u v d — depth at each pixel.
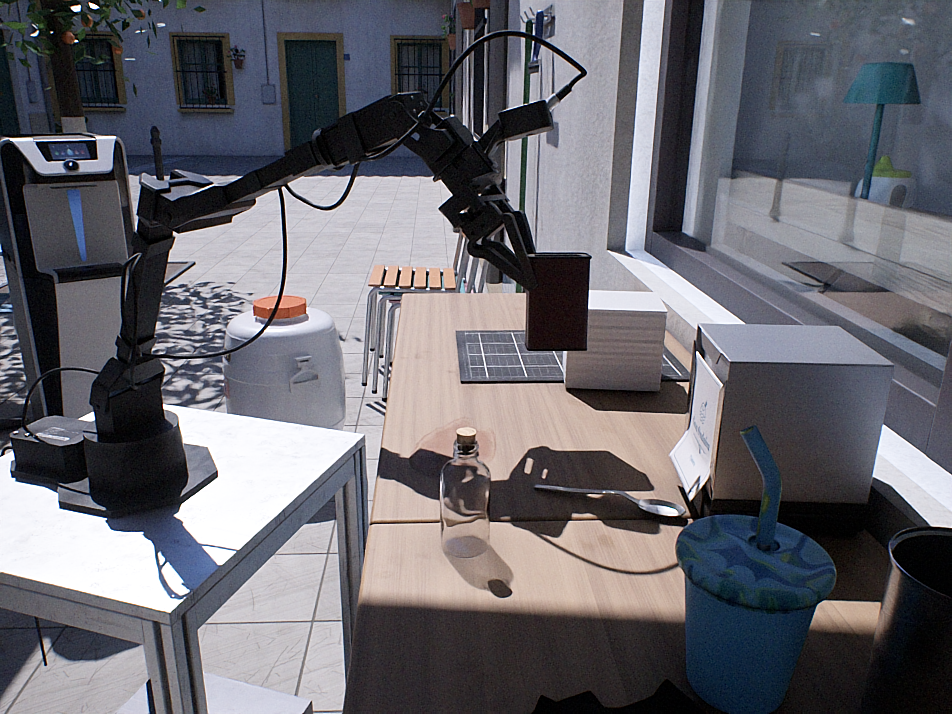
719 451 0.618
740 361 0.593
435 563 0.598
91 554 0.915
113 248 2.296
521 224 0.793
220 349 4.012
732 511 0.635
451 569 0.590
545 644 0.511
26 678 1.756
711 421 0.639
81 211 2.217
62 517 0.994
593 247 1.790
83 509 1.006
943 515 0.613
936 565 0.450
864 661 0.498
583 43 1.891
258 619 1.960
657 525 0.654
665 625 0.530
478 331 1.173
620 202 1.624
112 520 0.988
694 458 0.678
